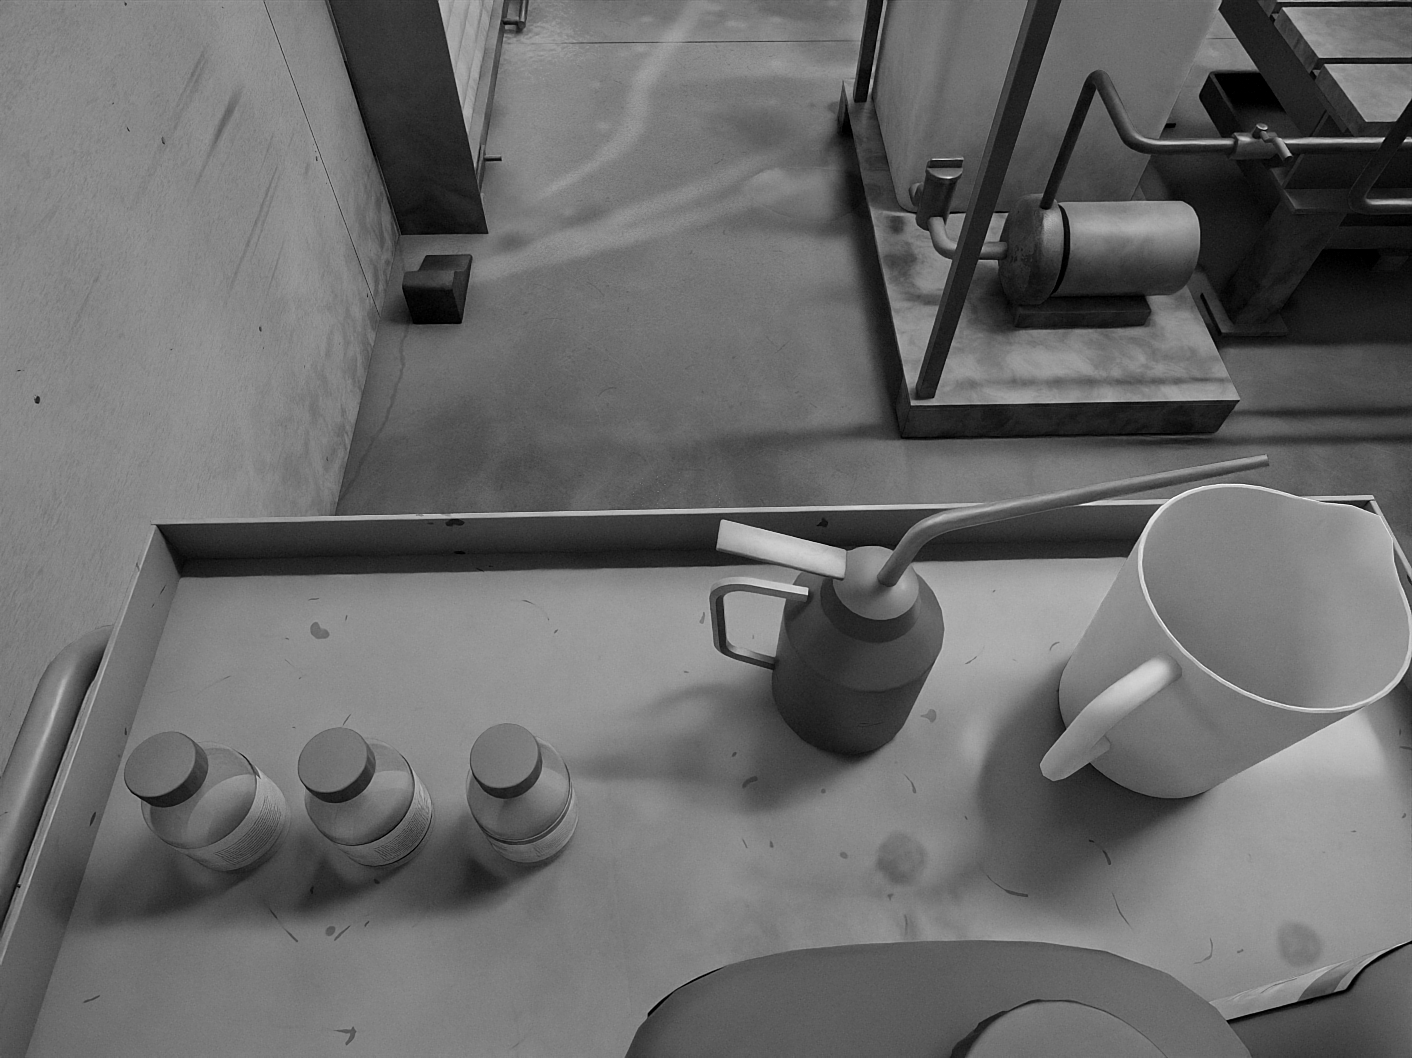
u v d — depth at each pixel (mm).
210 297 1212
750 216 2108
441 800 497
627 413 1777
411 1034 435
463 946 457
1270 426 1772
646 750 514
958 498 1671
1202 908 469
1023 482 1693
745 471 1702
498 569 578
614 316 1924
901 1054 214
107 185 994
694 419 1770
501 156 2167
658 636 553
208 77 1218
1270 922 466
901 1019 226
